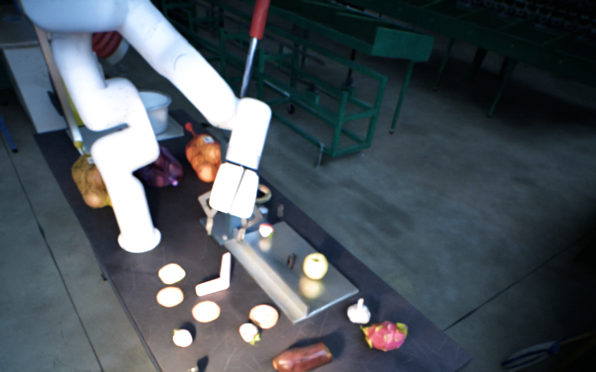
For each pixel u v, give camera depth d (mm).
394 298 1049
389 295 1055
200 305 962
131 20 678
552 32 4216
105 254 1071
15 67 2482
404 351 926
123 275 1021
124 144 890
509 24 4430
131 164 918
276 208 1297
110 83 839
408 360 909
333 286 1043
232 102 717
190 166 1441
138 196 986
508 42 3893
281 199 1338
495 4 4597
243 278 1052
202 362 857
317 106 2985
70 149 1454
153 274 1033
